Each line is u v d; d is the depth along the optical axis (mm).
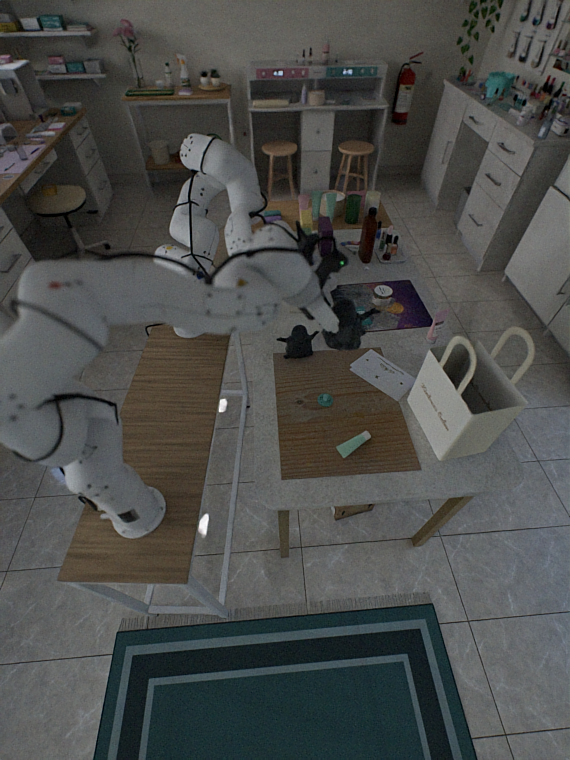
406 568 1455
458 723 1163
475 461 940
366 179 3352
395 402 1058
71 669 1255
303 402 1059
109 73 3120
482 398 936
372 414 1031
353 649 1285
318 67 2987
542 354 2208
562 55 2343
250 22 2941
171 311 494
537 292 2315
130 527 830
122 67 3096
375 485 899
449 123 3018
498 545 1510
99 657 1276
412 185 3739
